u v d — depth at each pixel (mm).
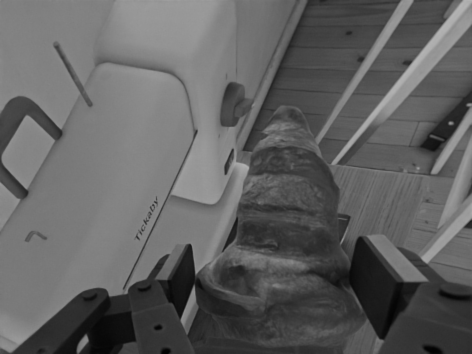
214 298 121
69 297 215
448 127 1203
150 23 277
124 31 281
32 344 79
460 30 424
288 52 1553
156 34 272
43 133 437
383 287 91
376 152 1292
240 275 122
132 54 275
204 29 263
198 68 259
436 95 1314
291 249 117
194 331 469
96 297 96
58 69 432
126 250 249
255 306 108
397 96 513
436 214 1167
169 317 72
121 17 287
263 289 114
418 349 55
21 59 386
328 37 1524
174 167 283
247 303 110
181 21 270
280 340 117
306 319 110
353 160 1302
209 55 261
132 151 242
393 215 463
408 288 84
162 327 70
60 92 444
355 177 494
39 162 444
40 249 229
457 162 1212
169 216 461
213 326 465
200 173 371
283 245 118
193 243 437
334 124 1375
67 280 217
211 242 432
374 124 565
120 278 256
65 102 455
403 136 1289
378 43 867
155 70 271
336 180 500
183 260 119
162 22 274
